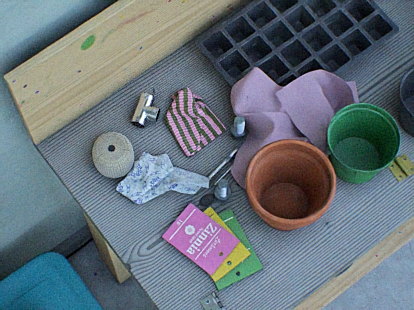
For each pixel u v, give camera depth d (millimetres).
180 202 1879
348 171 1811
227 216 1862
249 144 1883
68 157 1913
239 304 1811
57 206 2401
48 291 2322
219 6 1956
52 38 1748
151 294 1818
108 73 1874
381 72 1970
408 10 2018
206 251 1831
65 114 1895
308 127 1876
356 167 1898
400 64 1976
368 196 1881
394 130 1814
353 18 1956
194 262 1839
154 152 1915
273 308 1808
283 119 1869
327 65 1975
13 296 2322
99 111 1945
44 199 2334
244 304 1811
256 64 1923
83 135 1928
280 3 2023
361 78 1966
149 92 1959
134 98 1955
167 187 1864
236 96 1886
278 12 1962
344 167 1789
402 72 1970
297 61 1978
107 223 1866
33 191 2245
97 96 1924
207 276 1829
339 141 1916
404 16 2013
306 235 1855
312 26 1951
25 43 1710
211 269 1819
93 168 1904
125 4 1710
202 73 1972
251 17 1993
